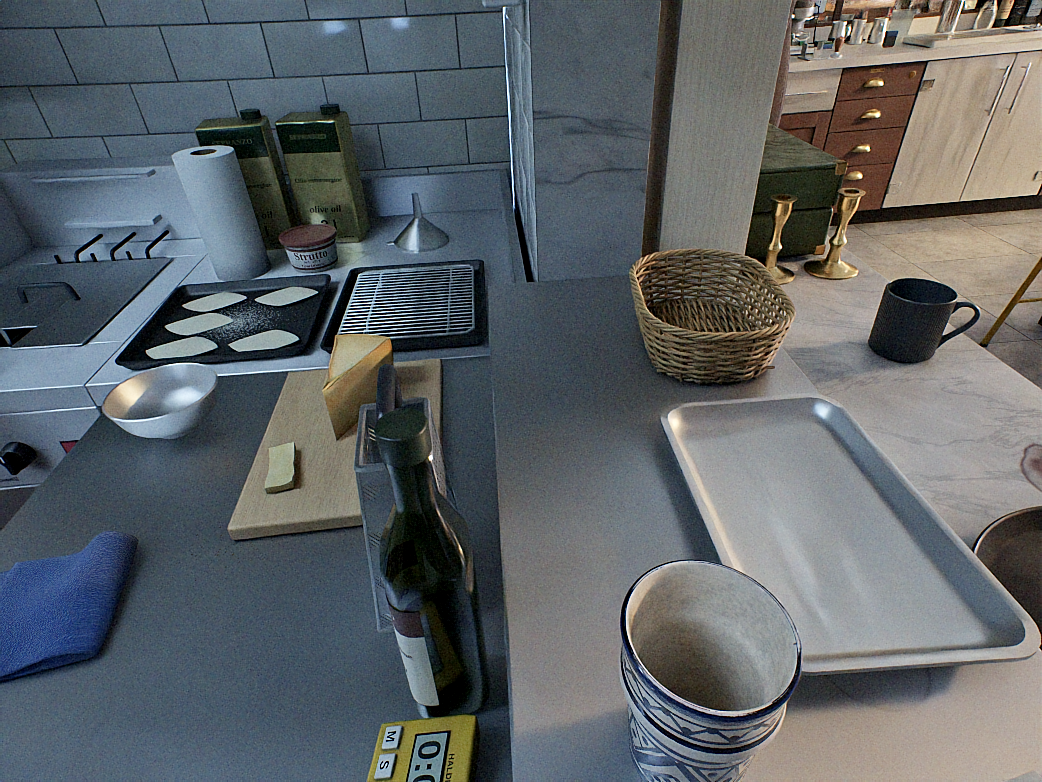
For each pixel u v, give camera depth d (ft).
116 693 1.683
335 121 3.937
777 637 0.963
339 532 2.113
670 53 2.525
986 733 1.157
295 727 1.579
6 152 4.522
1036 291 9.489
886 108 10.738
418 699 1.512
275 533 2.102
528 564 1.508
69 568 1.976
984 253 10.697
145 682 1.703
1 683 1.730
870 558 1.477
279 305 3.556
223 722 1.601
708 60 2.456
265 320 3.443
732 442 1.844
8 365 3.156
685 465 1.691
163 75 4.307
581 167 2.599
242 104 4.436
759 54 2.456
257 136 3.923
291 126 3.949
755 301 2.372
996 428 2.415
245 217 3.772
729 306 2.501
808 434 1.860
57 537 2.164
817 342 2.995
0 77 4.263
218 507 2.243
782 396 1.934
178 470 2.424
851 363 2.831
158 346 3.213
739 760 0.941
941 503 2.107
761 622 1.002
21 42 4.159
